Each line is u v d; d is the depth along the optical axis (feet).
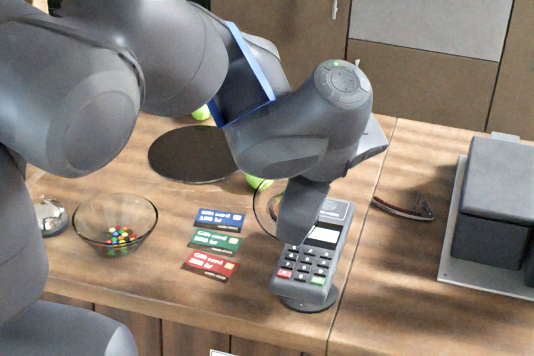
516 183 4.926
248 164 3.396
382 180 5.572
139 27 2.433
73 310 2.939
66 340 2.823
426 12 9.521
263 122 3.343
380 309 4.601
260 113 3.359
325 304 4.586
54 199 5.018
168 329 4.925
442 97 10.027
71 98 2.132
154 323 4.930
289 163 3.408
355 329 4.472
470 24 9.460
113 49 2.292
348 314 4.560
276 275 4.365
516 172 5.017
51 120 2.127
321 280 4.328
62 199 5.260
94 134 2.188
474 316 4.589
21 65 2.182
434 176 5.635
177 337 4.941
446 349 4.385
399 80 10.057
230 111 3.423
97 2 2.418
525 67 9.558
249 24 10.186
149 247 4.931
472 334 4.480
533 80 9.615
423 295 4.705
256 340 4.545
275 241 5.024
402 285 4.763
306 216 3.813
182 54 2.585
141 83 2.422
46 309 2.923
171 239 4.997
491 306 4.658
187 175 5.493
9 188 2.374
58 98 2.126
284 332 4.456
